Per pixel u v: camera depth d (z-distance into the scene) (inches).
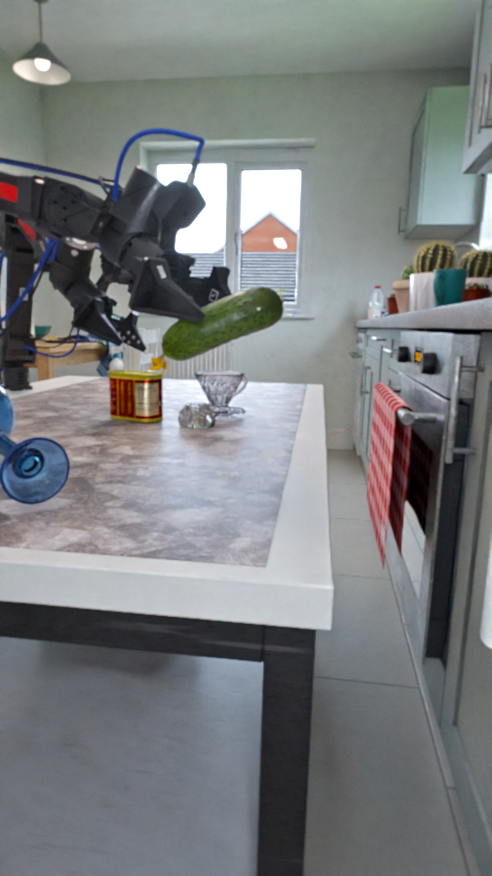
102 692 38.04
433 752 45.27
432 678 42.33
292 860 16.71
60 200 25.65
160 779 30.89
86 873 25.54
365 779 42.42
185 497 21.45
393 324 64.45
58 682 38.99
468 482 34.93
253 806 29.29
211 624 15.54
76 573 15.36
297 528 18.54
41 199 27.34
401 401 42.03
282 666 15.50
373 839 37.46
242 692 38.35
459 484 36.34
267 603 14.76
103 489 22.25
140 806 29.14
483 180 119.07
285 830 16.54
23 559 15.68
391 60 132.37
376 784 41.97
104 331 36.22
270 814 16.50
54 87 149.30
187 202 23.59
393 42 124.02
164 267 23.00
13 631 16.47
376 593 72.16
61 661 41.40
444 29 118.18
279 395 53.49
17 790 29.96
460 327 32.51
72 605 15.57
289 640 15.31
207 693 38.17
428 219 121.57
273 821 16.53
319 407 46.41
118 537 17.32
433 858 36.20
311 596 14.55
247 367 156.51
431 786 41.90
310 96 140.81
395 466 47.09
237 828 27.99
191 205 23.90
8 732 34.16
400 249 144.77
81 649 42.97
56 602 15.62
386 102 138.62
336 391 154.25
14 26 120.72
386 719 48.97
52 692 37.93
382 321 77.02
